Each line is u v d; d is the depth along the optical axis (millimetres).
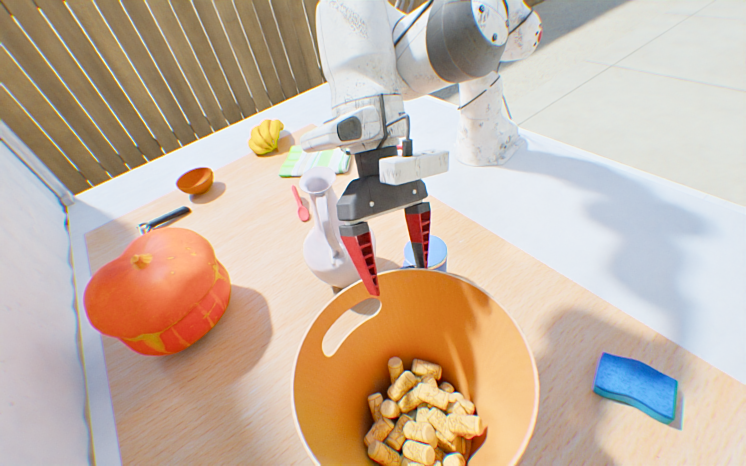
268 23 3090
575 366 608
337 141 371
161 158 1418
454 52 371
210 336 774
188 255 698
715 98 2660
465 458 510
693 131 2431
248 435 615
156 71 2783
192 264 681
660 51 3330
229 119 3295
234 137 1444
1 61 2281
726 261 702
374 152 419
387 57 397
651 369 560
